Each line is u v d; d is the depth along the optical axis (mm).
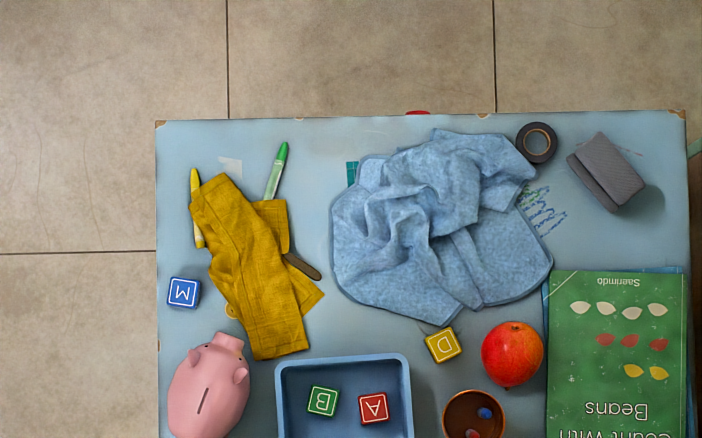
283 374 2046
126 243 2547
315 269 2072
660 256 2085
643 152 2095
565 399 2051
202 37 2572
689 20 2574
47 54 2570
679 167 2093
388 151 2095
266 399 2071
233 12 2575
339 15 2575
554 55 2570
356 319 2078
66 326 2537
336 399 2032
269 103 2564
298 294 2080
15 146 2559
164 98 2565
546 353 2064
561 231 2087
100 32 2573
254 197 2090
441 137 2082
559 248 2085
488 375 2048
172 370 2073
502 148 2070
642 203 2090
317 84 2566
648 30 2573
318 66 2569
